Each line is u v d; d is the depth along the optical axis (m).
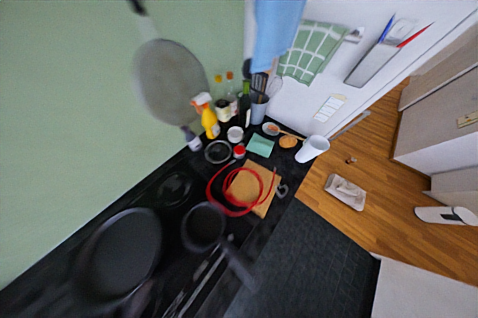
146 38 0.276
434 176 1.320
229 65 0.518
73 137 0.281
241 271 0.292
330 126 0.506
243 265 0.298
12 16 0.164
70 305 0.335
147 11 0.253
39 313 0.328
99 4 0.207
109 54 0.249
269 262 1.047
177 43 0.315
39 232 0.343
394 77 0.305
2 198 0.253
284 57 0.393
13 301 0.340
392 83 0.315
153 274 0.366
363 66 0.294
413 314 0.686
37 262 0.383
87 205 0.405
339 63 0.355
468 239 1.111
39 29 0.182
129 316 0.305
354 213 1.233
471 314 0.557
